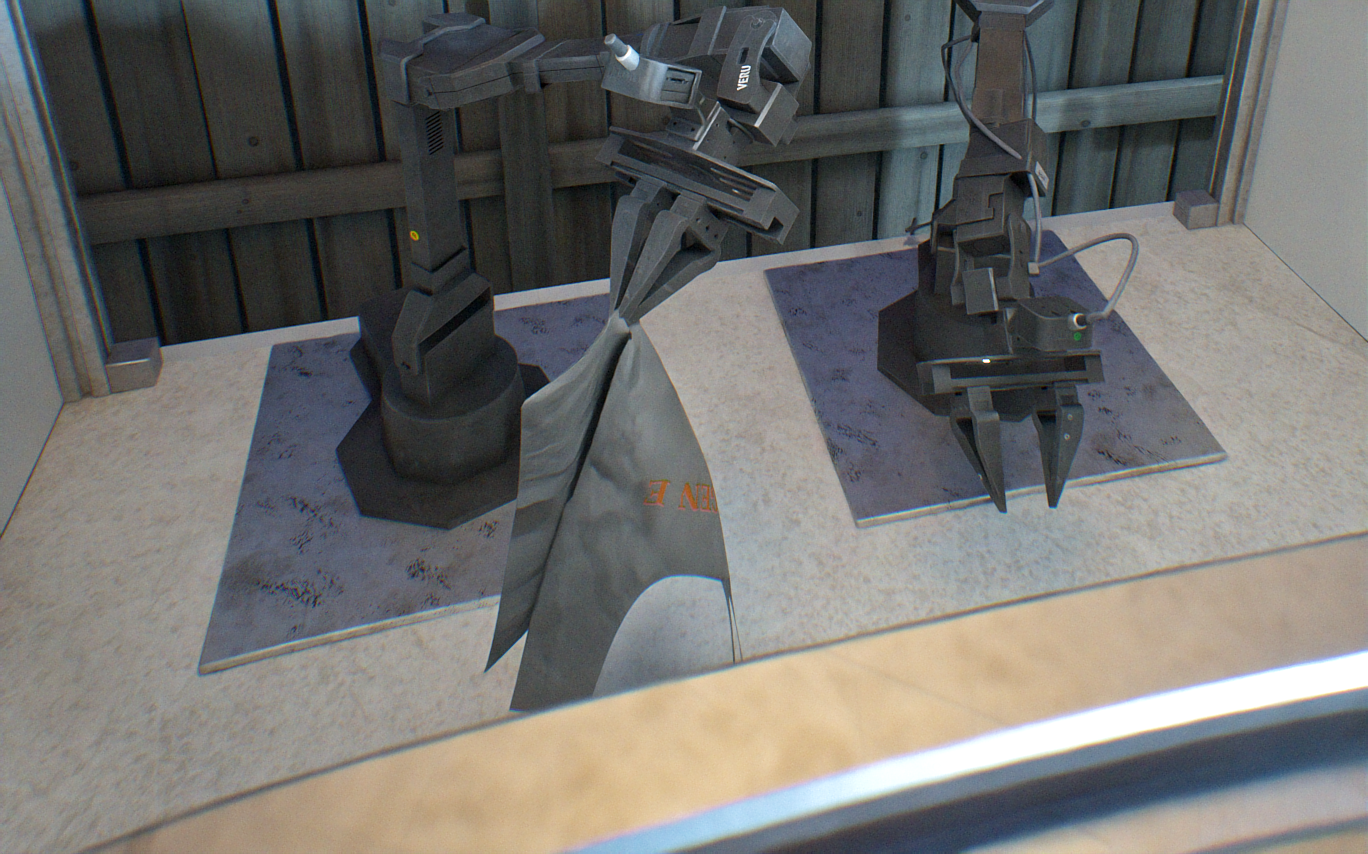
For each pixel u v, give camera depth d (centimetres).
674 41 86.8
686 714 11.5
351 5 231.9
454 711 95.5
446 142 106.3
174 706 96.6
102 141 231.4
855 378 127.5
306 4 229.8
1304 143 143.7
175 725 95.3
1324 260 142.3
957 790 11.3
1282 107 147.0
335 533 109.2
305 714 95.6
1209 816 11.8
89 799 91.4
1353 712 12.4
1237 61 148.9
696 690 11.8
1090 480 116.3
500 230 259.2
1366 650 12.4
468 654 99.7
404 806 10.8
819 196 275.4
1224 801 11.9
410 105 100.5
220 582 104.9
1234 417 125.3
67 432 121.9
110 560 108.4
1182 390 128.6
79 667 99.9
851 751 11.3
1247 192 154.8
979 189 103.5
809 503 113.7
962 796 11.4
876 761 11.2
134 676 98.9
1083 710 11.7
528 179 240.2
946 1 261.9
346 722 94.9
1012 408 122.8
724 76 80.0
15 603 105.3
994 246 101.7
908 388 125.3
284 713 95.7
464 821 10.7
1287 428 124.1
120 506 113.6
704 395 126.3
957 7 263.4
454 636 101.2
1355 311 138.1
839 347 131.9
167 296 247.4
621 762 11.1
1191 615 12.6
